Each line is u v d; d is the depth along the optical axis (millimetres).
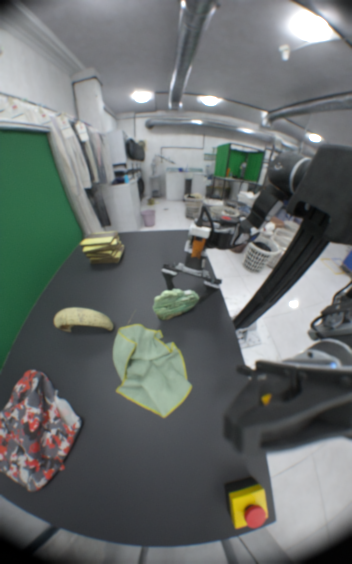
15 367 230
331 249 2226
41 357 275
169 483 104
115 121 2644
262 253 1328
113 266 587
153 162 3576
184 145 3504
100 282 513
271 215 334
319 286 1394
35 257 428
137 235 805
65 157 658
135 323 390
